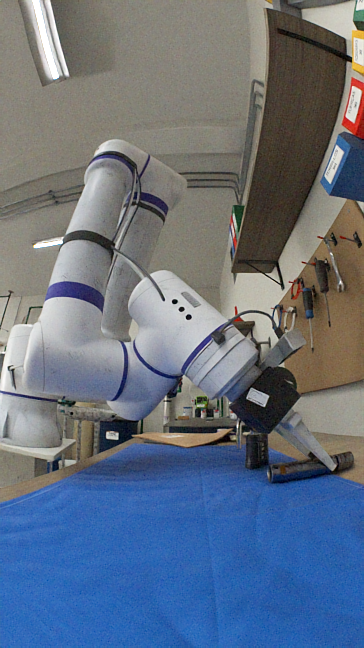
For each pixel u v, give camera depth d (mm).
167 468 331
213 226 2194
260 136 471
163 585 64
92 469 289
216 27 480
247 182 1386
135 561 87
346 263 469
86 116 1122
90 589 50
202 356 271
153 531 131
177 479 273
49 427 437
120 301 564
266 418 235
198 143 1226
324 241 518
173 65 809
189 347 279
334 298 536
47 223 2096
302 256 747
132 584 62
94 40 546
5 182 1363
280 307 873
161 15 387
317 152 476
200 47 665
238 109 1083
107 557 88
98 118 1152
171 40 618
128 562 85
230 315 2425
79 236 344
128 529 131
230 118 1157
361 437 374
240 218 961
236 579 65
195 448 519
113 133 1177
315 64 211
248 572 70
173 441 594
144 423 2700
